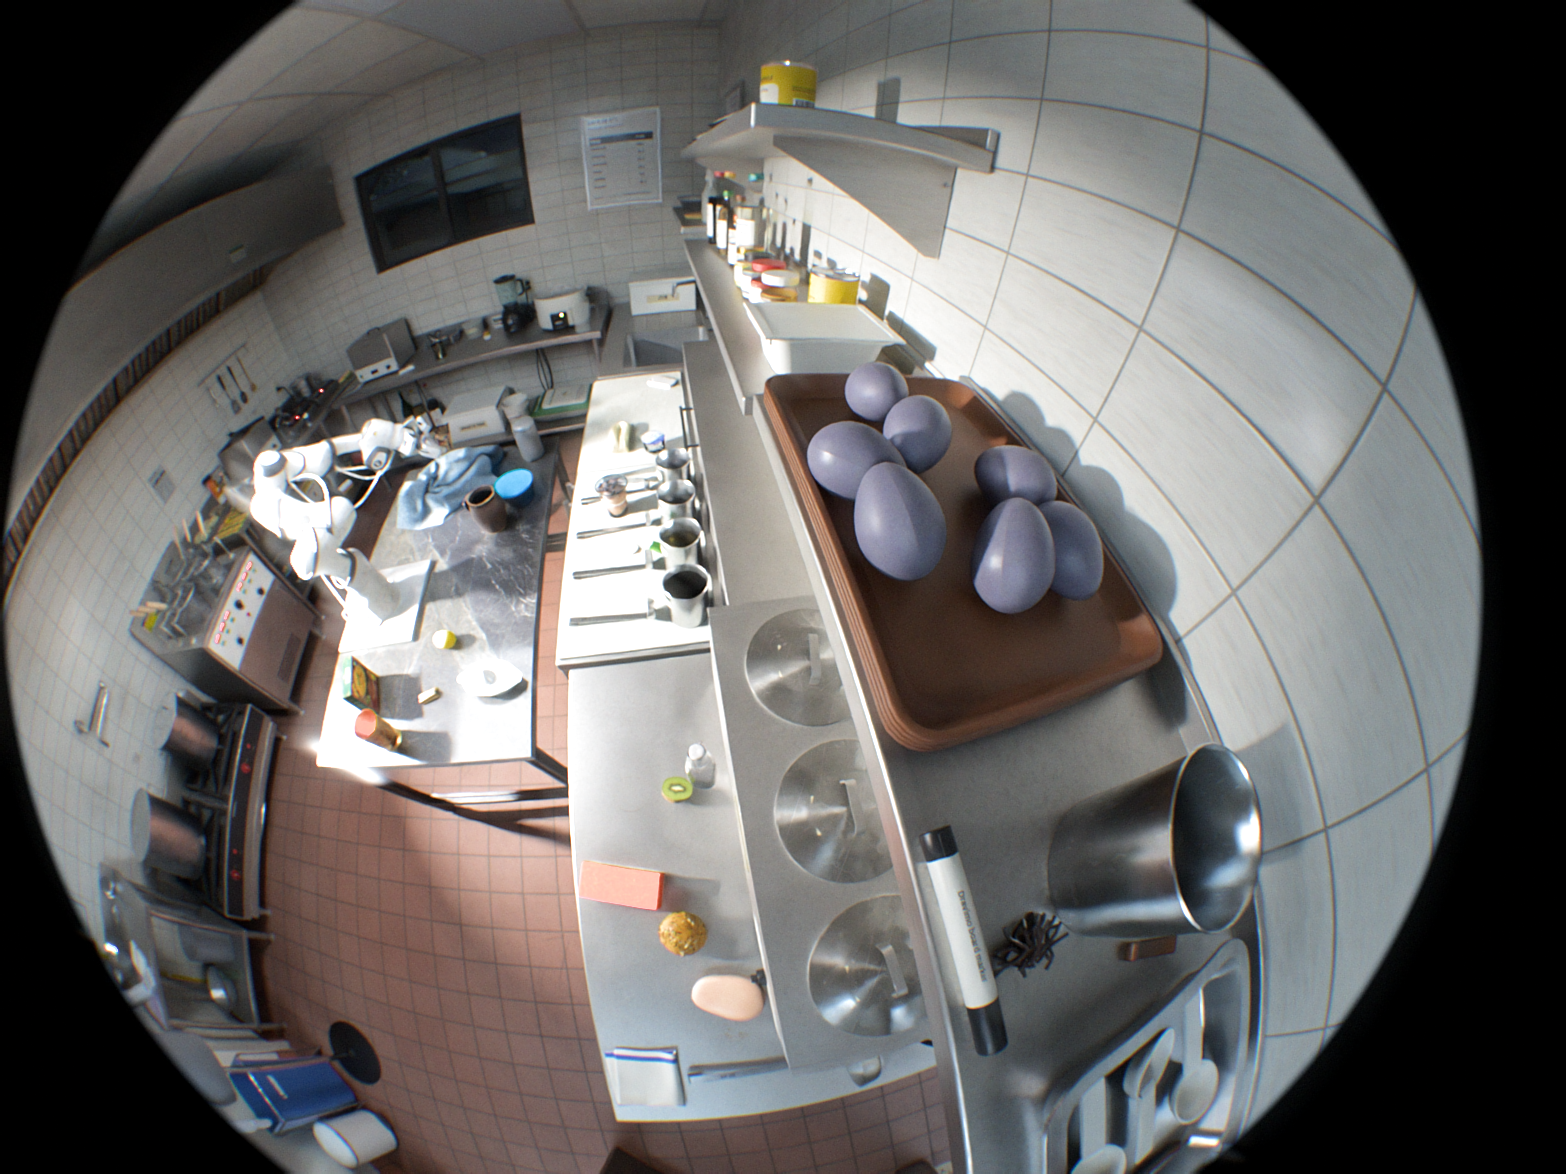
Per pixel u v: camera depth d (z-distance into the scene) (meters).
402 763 0.855
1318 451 0.095
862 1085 0.396
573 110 1.357
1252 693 0.166
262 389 1.666
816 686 0.649
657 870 0.704
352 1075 0.513
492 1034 0.900
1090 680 0.221
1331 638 0.098
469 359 2.055
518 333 2.227
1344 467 0.076
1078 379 0.307
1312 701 0.110
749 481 1.124
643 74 1.251
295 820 1.238
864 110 0.452
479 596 1.169
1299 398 0.100
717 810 0.779
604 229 2.055
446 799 1.288
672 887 0.686
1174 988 0.106
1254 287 0.101
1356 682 0.073
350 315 1.892
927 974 0.165
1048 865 0.184
